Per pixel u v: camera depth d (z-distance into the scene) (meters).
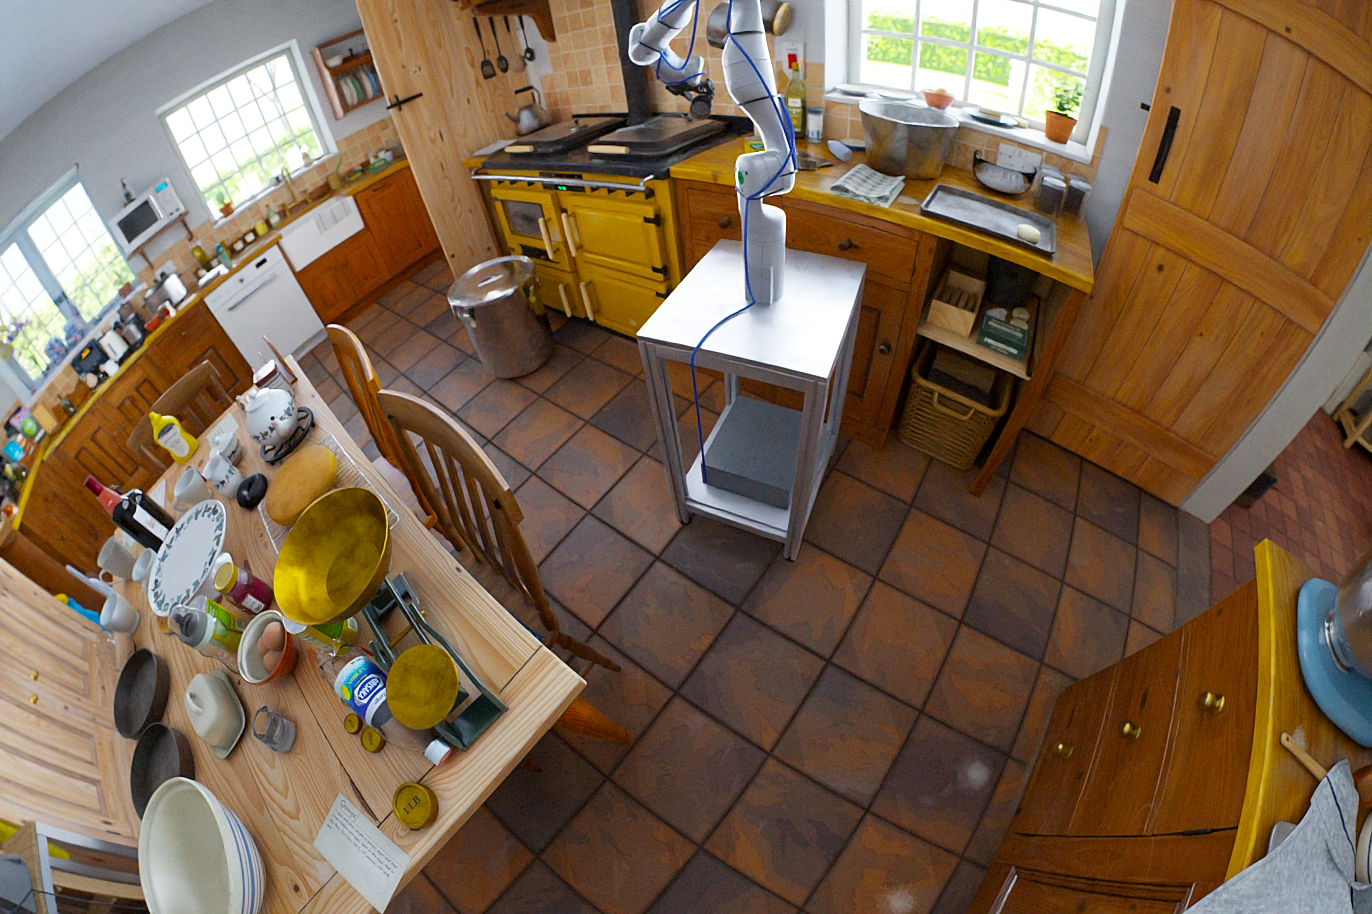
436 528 1.187
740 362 0.925
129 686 0.494
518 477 1.772
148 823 0.267
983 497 1.498
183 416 2.060
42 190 0.843
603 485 1.709
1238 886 0.148
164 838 0.277
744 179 0.820
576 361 2.188
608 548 1.541
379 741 0.488
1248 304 0.753
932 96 1.202
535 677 0.562
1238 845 0.190
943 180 1.188
